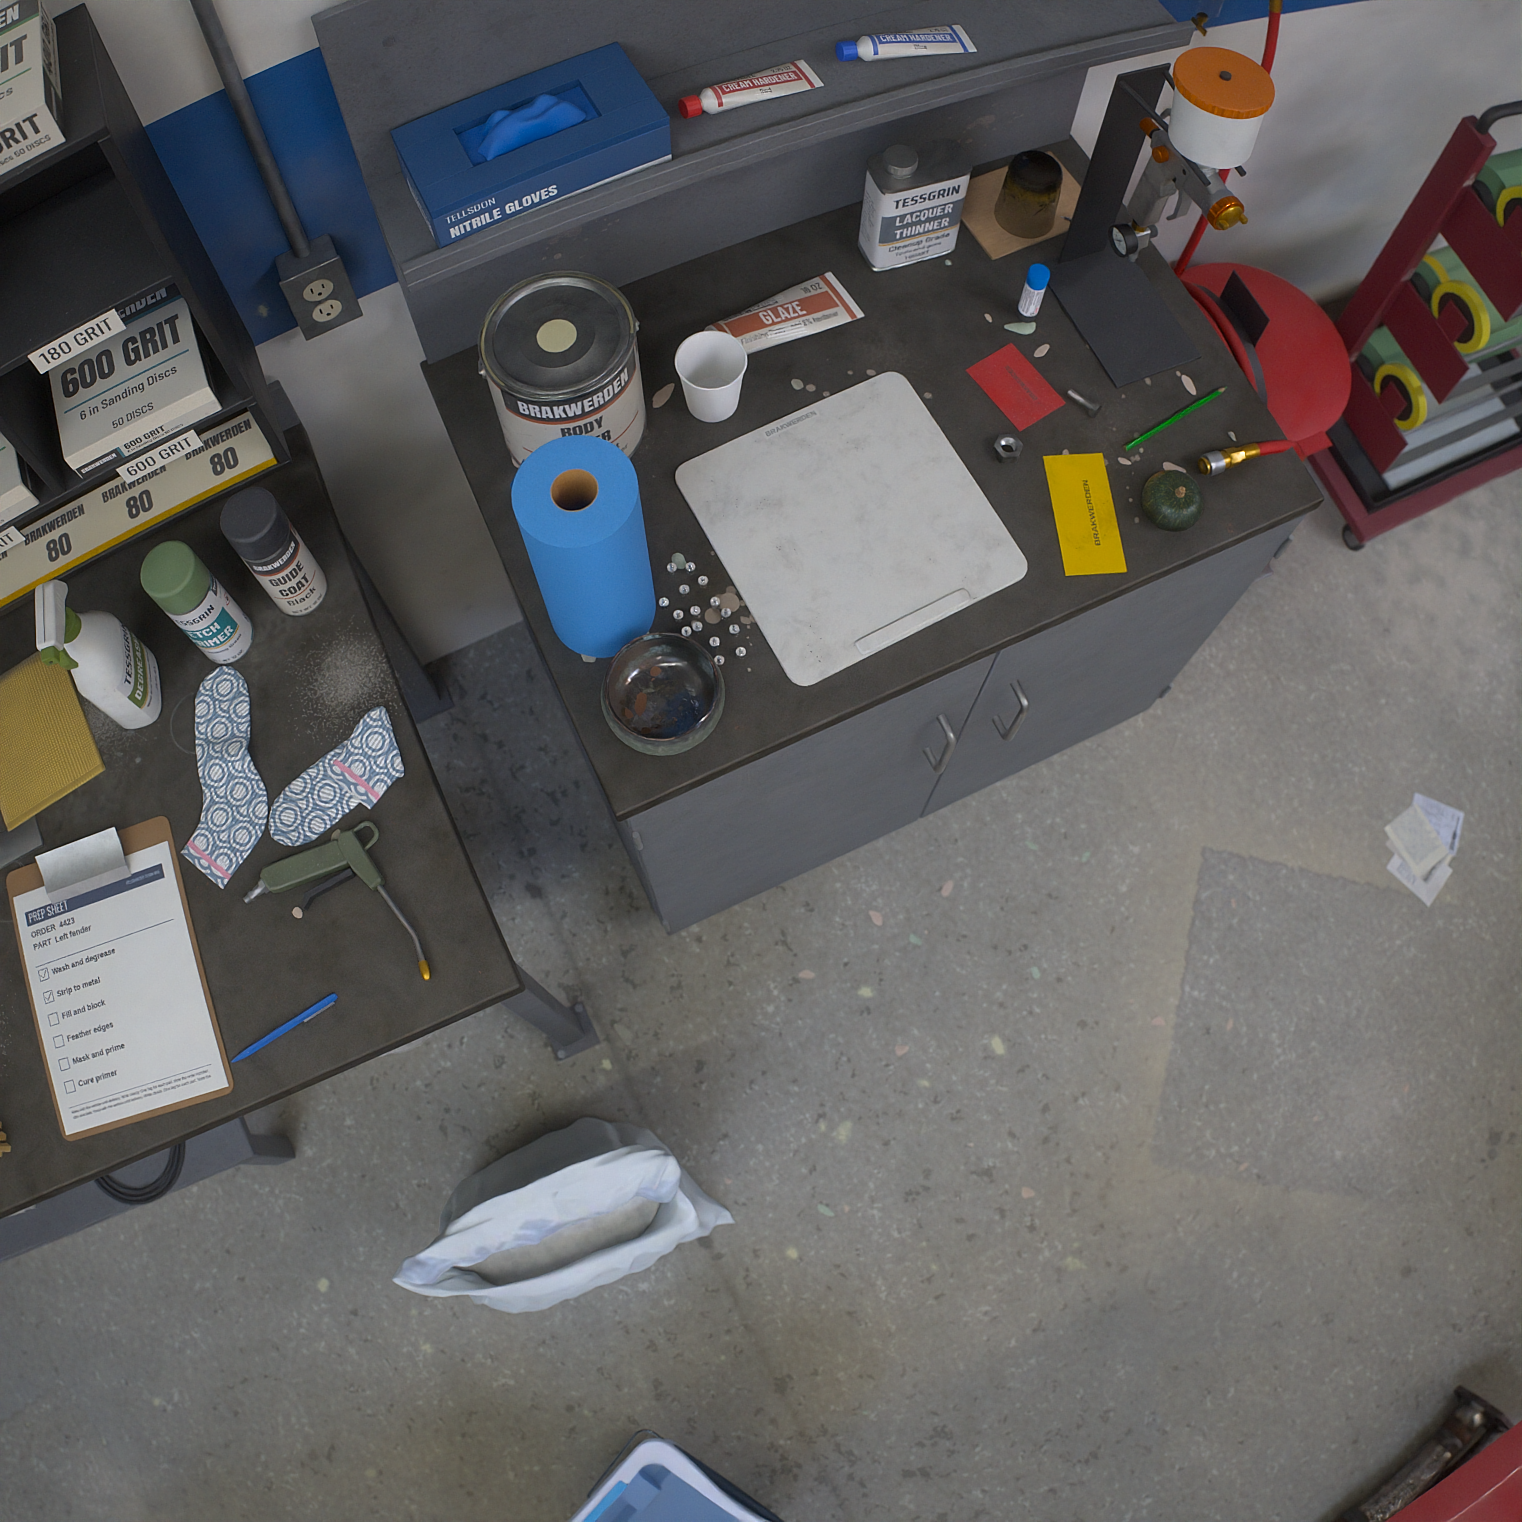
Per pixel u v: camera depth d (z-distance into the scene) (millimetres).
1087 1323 2165
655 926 2330
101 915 1398
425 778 1460
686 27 1255
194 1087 1353
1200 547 1567
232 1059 1368
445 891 1428
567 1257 1823
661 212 1535
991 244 1672
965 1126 2254
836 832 2080
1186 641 1989
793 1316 2157
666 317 1628
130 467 1238
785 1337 2147
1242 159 1263
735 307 1635
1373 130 2087
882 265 1645
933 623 1528
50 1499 1976
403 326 1556
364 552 1992
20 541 1237
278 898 1418
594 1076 2257
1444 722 2483
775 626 1515
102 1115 1337
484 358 1395
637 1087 2255
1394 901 2382
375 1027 1385
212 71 1049
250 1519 2003
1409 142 2176
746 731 1487
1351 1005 2327
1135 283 1664
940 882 2367
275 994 1390
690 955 2319
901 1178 2227
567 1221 1755
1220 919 2364
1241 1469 2090
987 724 1878
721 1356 2134
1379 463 2371
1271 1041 2306
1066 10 1363
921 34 1321
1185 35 1352
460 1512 2034
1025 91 1593
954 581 1537
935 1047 2290
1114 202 1572
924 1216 2211
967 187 1548
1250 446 1585
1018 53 1337
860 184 1652
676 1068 2266
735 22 1278
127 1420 2037
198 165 1149
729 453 1572
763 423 1590
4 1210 1304
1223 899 2374
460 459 1567
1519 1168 2247
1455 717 2487
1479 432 2566
